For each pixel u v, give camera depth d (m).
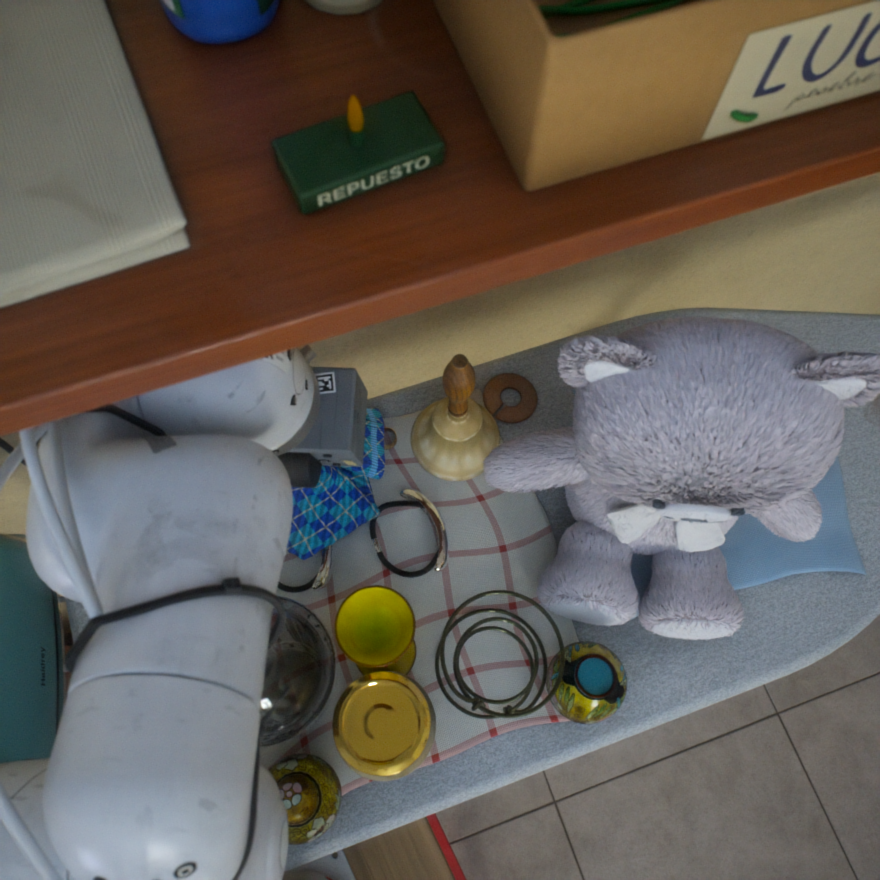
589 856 1.386
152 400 0.426
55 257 0.290
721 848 1.393
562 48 0.247
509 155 0.311
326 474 0.676
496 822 1.403
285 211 0.305
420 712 0.536
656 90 0.280
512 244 0.300
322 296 0.291
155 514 0.354
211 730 0.307
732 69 0.284
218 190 0.308
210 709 0.311
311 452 0.534
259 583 0.359
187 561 0.341
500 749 0.646
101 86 0.321
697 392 0.460
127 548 0.347
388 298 0.295
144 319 0.287
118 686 0.306
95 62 0.326
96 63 0.326
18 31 0.331
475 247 0.300
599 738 0.651
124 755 0.290
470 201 0.307
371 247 0.299
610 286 0.932
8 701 0.611
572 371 0.486
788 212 0.917
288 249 0.298
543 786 1.426
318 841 0.620
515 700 0.659
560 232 0.303
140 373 0.283
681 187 0.311
